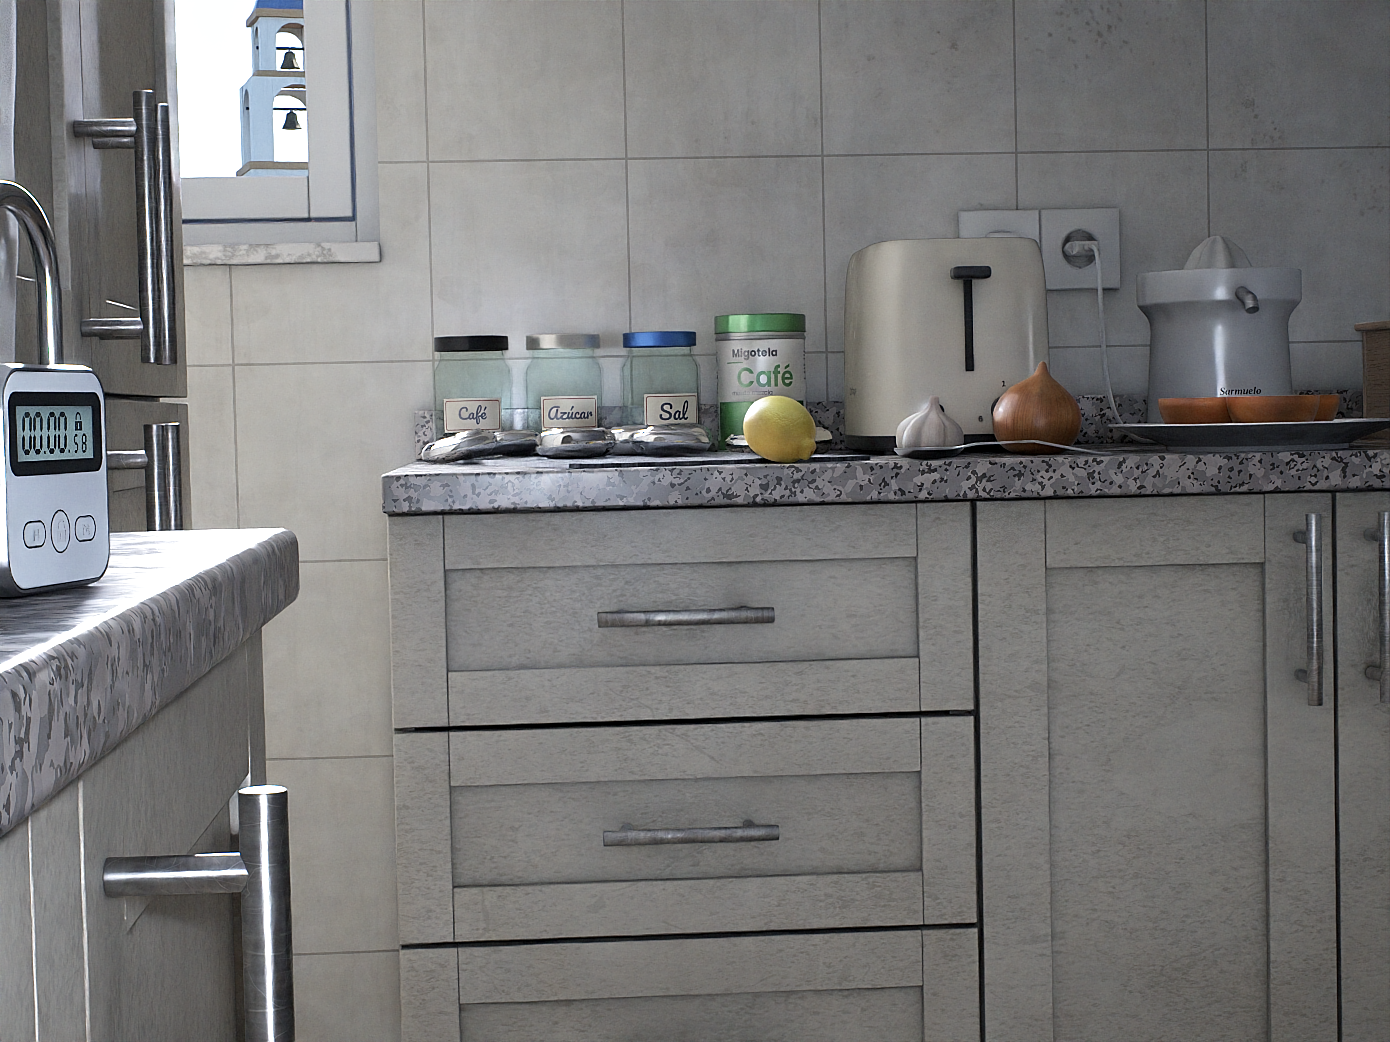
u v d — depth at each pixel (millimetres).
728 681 1918
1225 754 1957
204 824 770
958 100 2502
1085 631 1945
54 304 639
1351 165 2535
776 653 1927
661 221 2485
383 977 2498
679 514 1909
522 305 2479
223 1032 864
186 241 2550
